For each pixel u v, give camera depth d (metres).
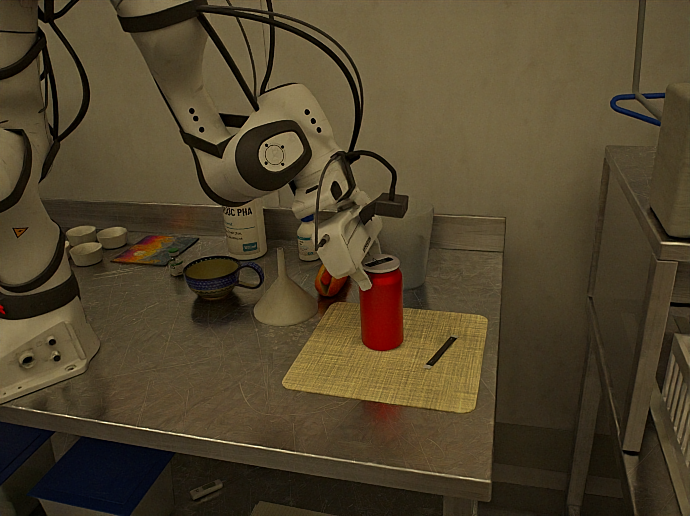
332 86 1.336
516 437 1.583
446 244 1.331
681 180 0.689
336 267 0.845
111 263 1.355
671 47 1.133
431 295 1.137
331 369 0.926
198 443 0.801
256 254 1.333
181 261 1.268
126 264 1.345
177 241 1.450
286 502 1.508
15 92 0.805
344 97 1.339
